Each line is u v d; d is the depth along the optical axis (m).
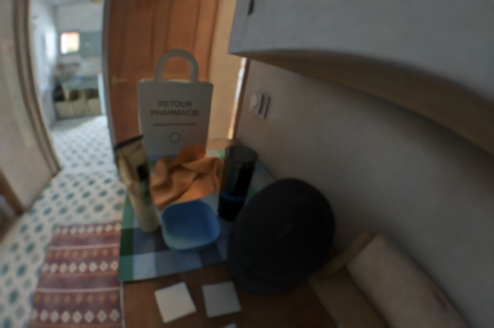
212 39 1.129
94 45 2.221
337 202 0.305
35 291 0.373
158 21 0.860
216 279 0.220
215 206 0.357
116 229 0.999
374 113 0.217
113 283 0.670
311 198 0.188
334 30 0.087
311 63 0.167
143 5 0.744
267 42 0.163
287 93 0.421
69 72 2.216
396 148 0.187
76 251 0.726
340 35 0.084
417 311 0.070
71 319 0.383
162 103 0.413
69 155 1.571
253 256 0.171
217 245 0.273
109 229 0.976
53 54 1.842
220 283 0.215
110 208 1.145
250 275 0.177
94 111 2.833
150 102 0.397
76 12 1.707
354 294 0.188
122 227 0.253
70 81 2.225
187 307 0.167
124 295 0.158
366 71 0.102
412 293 0.086
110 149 1.911
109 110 1.239
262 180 0.476
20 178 0.695
